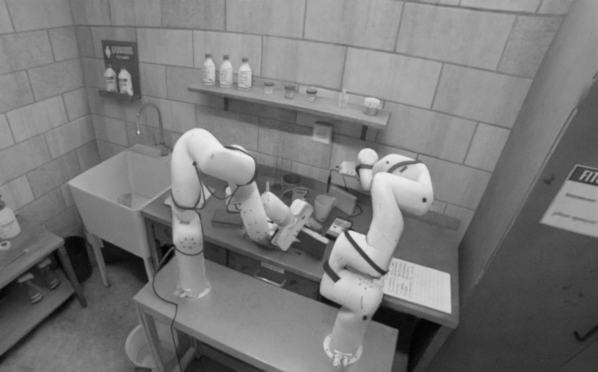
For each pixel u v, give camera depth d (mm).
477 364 1286
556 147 805
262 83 1600
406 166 930
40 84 1862
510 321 1119
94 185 1940
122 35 1819
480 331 1201
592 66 737
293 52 1456
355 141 1537
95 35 1906
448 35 1148
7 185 1850
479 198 1391
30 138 1912
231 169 908
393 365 1610
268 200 1139
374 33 1265
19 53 1694
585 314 981
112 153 2385
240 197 1072
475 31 1101
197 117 1877
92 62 2030
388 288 1186
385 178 852
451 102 1261
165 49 1742
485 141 1268
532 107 1027
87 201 1736
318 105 1388
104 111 2212
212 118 1835
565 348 1070
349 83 1416
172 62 1765
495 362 1239
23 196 1967
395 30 1224
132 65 1883
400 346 1704
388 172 939
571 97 788
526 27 1028
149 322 1256
